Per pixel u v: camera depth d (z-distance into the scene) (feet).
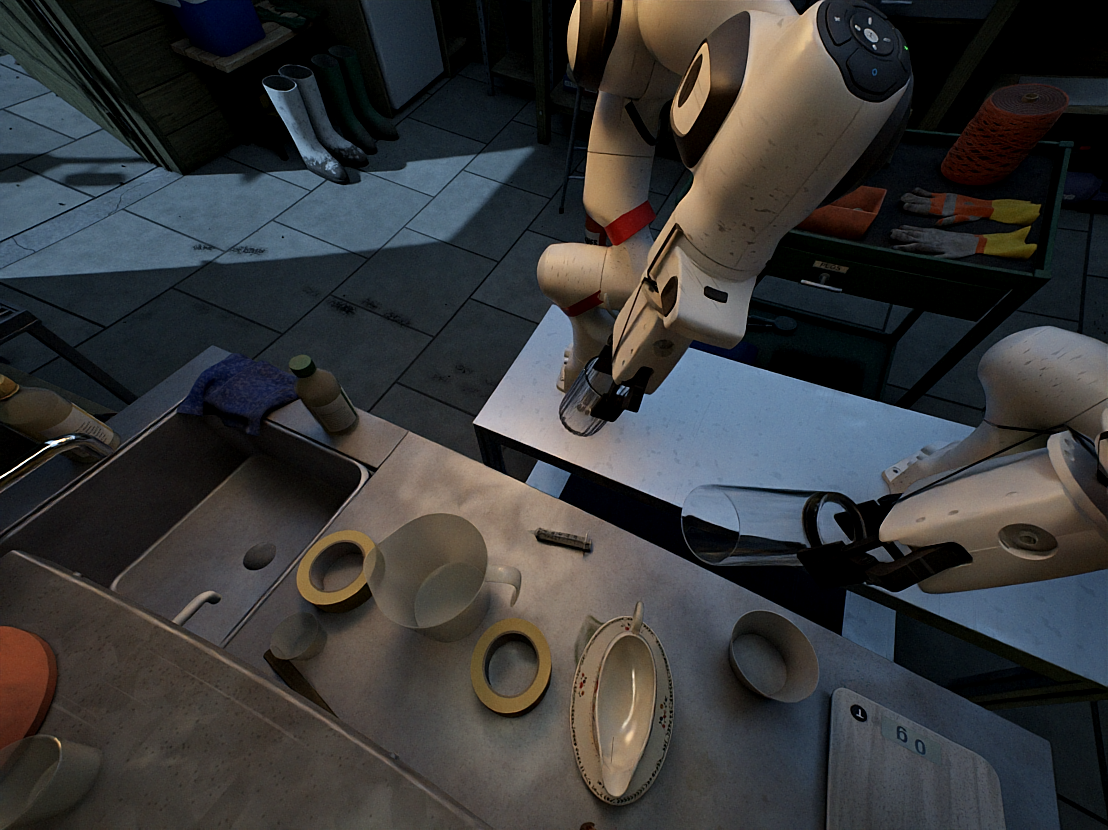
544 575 2.857
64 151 10.227
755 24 1.300
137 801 1.085
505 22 11.574
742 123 1.190
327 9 10.266
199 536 3.819
